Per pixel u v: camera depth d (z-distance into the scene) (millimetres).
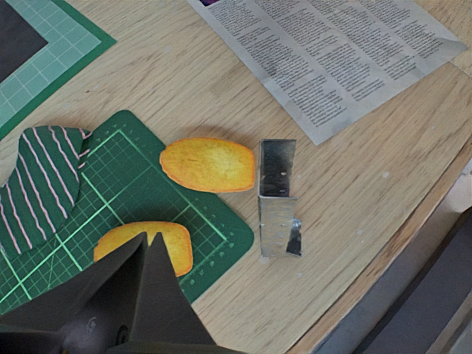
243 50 371
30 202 307
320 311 266
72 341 74
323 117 333
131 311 106
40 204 307
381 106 334
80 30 403
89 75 373
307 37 373
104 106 355
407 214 291
